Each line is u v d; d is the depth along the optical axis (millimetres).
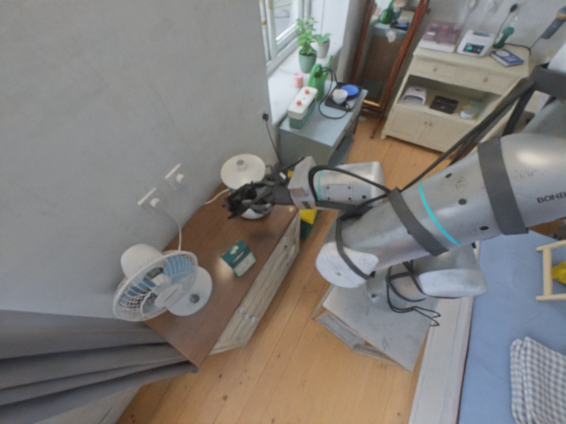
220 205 1004
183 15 612
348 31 1759
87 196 593
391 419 1218
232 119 979
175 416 1272
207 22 683
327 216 1893
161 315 777
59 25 422
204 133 868
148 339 838
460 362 1046
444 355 1160
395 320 769
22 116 430
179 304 768
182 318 769
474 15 1598
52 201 530
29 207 497
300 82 1432
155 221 839
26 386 488
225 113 924
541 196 203
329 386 1306
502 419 803
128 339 737
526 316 960
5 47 379
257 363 1382
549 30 1418
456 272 440
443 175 272
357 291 824
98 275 723
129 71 556
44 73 431
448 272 447
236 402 1290
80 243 629
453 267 446
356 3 1659
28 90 423
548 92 235
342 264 379
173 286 575
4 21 368
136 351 791
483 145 243
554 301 977
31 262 545
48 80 440
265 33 1401
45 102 449
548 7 1414
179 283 591
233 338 1020
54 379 544
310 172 364
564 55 223
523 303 984
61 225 568
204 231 940
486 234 251
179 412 1280
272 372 1354
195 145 853
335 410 1249
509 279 1048
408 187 340
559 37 1482
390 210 320
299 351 1403
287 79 1527
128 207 714
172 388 1339
